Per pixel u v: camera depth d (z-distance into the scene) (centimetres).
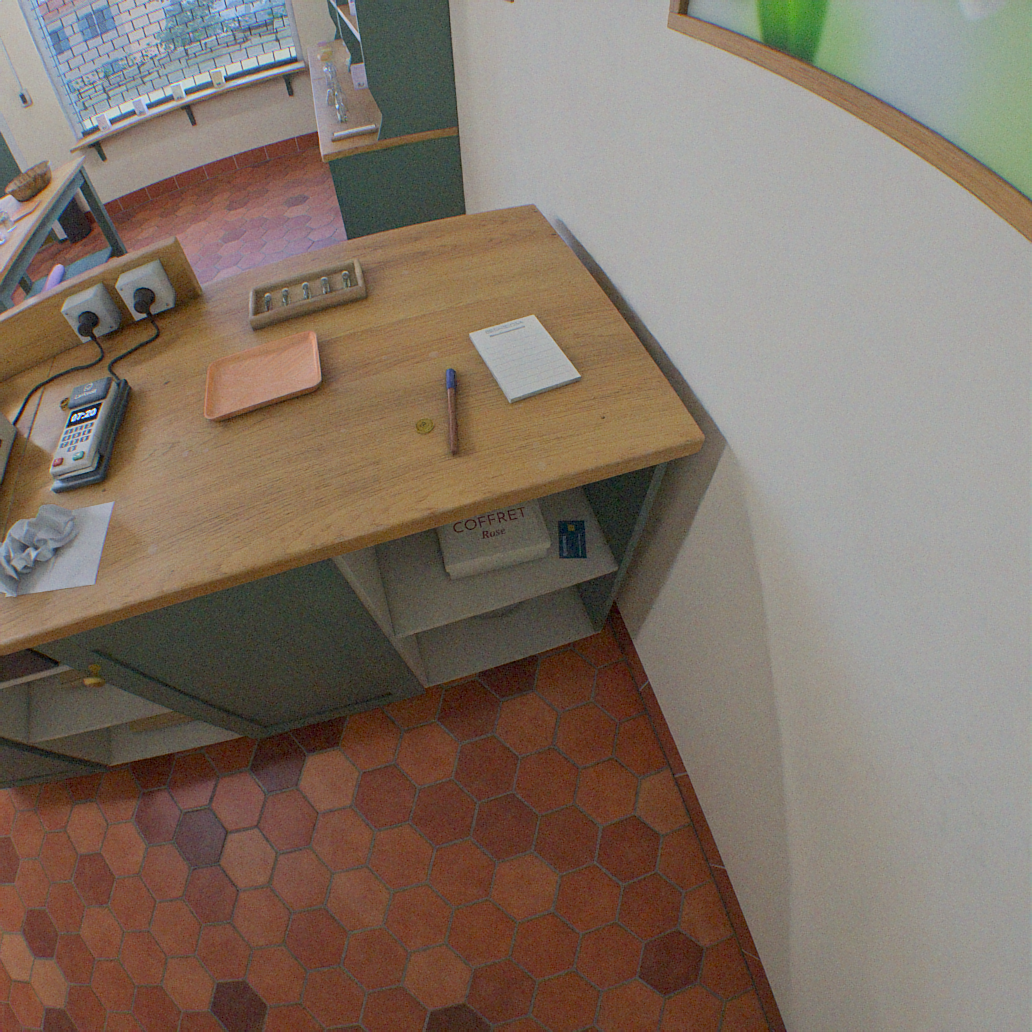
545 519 107.9
